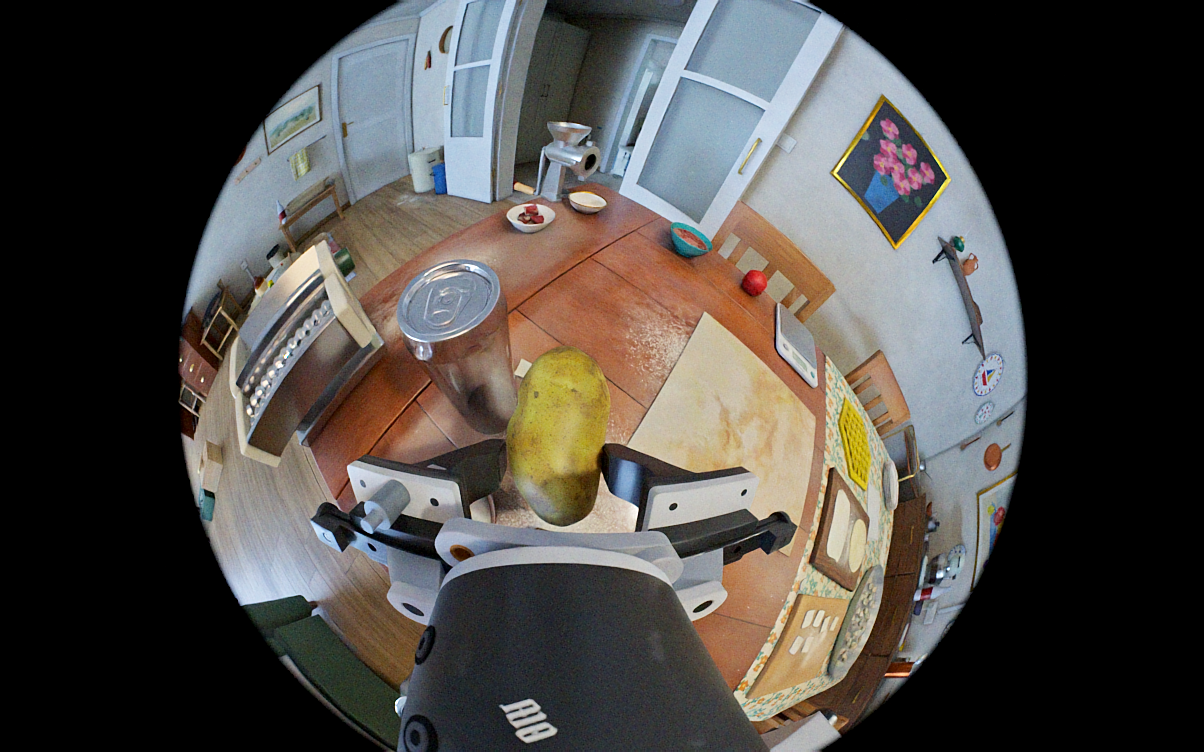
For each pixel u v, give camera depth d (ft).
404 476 0.169
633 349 1.111
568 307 1.124
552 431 0.371
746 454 1.010
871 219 1.517
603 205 1.606
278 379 0.230
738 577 0.742
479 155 4.097
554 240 1.341
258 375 0.200
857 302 2.509
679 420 0.996
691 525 0.215
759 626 0.619
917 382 2.029
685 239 1.527
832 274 2.600
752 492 0.234
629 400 0.992
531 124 5.872
